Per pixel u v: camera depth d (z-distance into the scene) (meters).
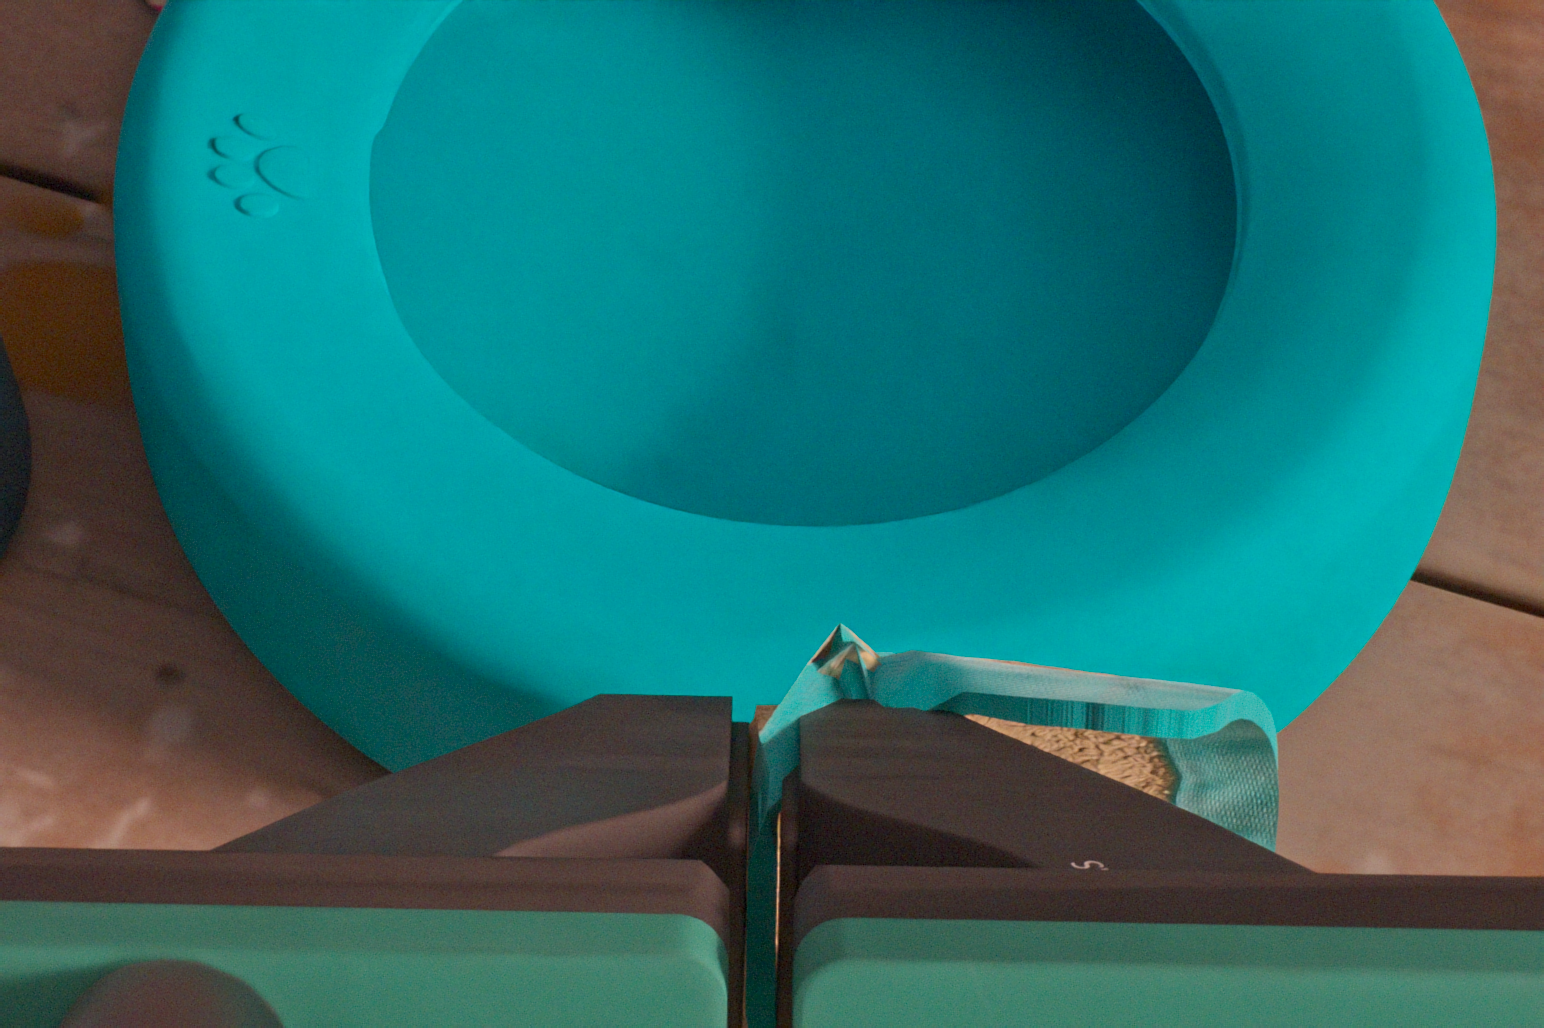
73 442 0.444
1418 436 0.392
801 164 0.472
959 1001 0.108
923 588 0.375
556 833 0.154
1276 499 0.381
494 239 0.462
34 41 0.489
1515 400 0.452
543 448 0.440
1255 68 0.432
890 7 0.491
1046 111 0.479
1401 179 0.413
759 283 0.458
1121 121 0.478
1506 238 0.470
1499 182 0.477
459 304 0.455
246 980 0.108
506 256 0.460
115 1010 0.104
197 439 0.389
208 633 0.425
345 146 0.422
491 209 0.465
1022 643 0.369
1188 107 0.480
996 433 0.443
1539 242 0.470
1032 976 0.108
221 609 0.414
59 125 0.479
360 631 0.380
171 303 0.397
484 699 0.375
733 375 0.448
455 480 0.384
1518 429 0.449
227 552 0.397
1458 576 0.437
